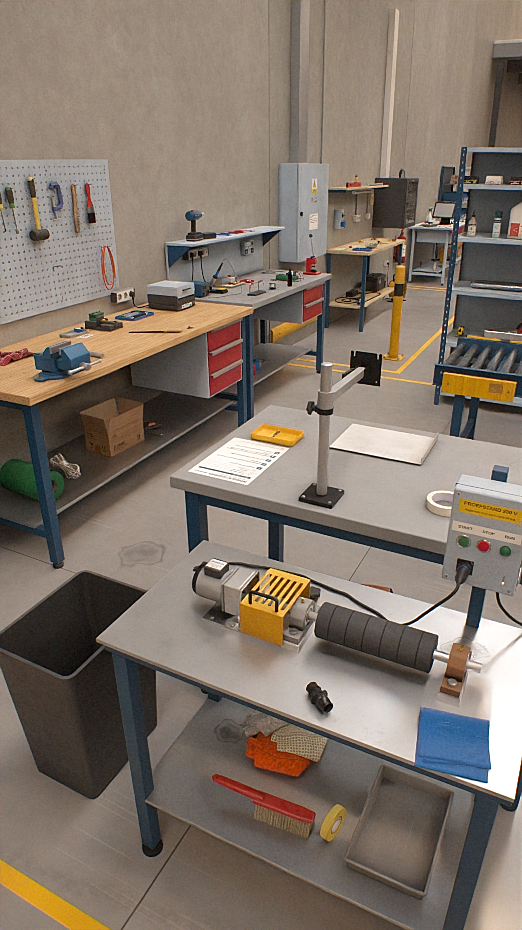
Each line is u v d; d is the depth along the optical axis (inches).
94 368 115.27
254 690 49.37
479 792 42.56
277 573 57.45
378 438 84.24
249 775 66.54
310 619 54.05
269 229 206.97
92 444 145.17
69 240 140.73
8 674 69.53
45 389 104.60
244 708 75.02
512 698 48.27
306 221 234.80
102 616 82.51
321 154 252.01
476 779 41.68
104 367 116.23
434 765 42.76
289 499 69.63
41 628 75.61
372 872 55.36
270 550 103.97
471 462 78.00
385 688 49.44
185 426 160.24
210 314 156.50
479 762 42.78
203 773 66.78
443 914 53.29
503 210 185.13
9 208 124.39
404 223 321.46
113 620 81.73
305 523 70.02
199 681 50.54
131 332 139.54
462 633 55.21
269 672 51.15
